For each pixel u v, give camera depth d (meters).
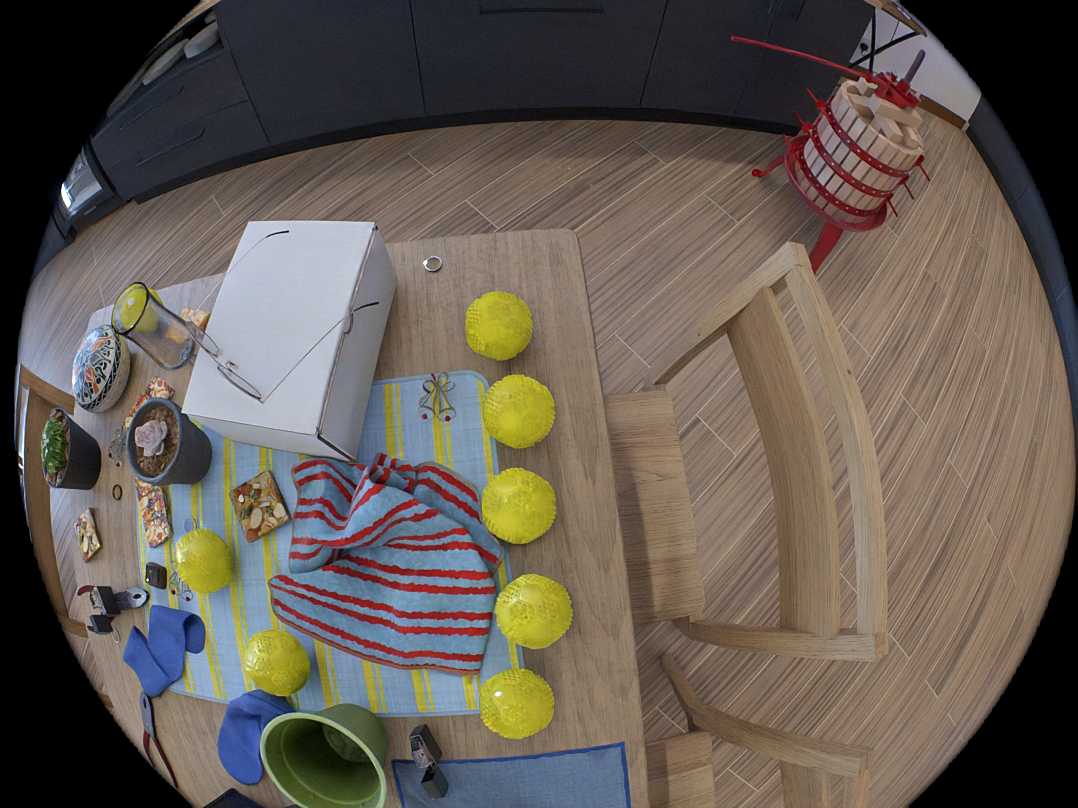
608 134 1.604
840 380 0.476
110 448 0.481
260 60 1.041
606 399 0.845
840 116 1.063
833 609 0.460
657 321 1.404
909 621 1.193
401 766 0.415
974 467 1.349
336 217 1.449
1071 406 1.507
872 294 1.500
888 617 1.196
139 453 0.414
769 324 0.565
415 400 0.524
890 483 1.314
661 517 0.796
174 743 0.377
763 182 1.596
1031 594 1.208
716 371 1.374
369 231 0.459
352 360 0.456
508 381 0.476
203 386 0.402
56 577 0.473
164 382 0.501
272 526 0.466
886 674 1.143
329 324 0.427
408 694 0.439
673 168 1.577
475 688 0.446
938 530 1.279
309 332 0.423
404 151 1.537
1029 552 1.264
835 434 1.345
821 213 1.307
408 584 0.449
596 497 0.510
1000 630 1.170
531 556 0.490
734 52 1.255
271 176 1.493
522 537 0.446
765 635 0.568
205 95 1.075
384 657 0.446
